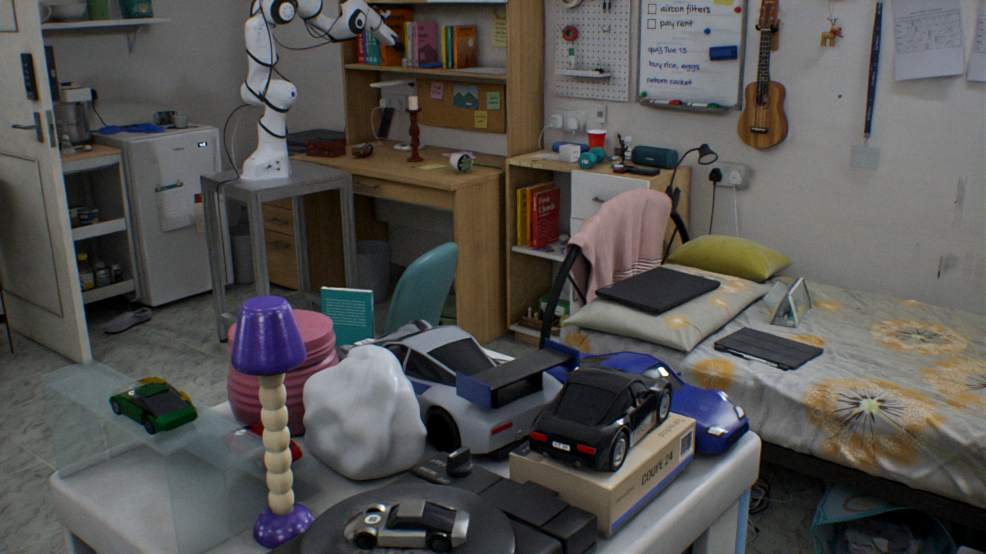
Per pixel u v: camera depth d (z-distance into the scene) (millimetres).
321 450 675
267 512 606
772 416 2389
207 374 3667
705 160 3272
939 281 3039
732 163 3407
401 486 599
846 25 3033
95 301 4539
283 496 599
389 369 684
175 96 4745
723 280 2947
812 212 3269
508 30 3646
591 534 575
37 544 2547
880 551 2401
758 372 2436
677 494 654
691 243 3270
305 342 726
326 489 668
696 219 3582
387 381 655
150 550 600
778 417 2376
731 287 2894
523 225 3825
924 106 2936
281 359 555
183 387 3551
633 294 2754
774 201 3353
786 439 2345
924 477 2130
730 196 3463
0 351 3924
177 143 4265
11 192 3793
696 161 3520
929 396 2283
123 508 645
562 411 609
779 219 3358
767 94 3196
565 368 734
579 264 2929
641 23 3517
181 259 4397
